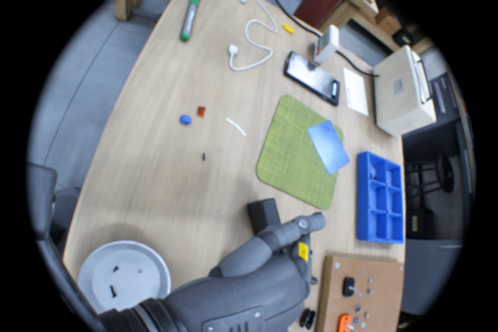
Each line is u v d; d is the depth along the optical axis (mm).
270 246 149
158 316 96
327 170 408
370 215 432
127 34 1169
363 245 412
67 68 984
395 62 491
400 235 438
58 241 650
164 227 273
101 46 1089
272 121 379
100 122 1021
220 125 338
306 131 407
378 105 518
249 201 331
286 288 129
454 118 1204
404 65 460
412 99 422
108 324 81
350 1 764
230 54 376
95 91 1036
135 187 269
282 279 130
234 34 391
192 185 300
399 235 440
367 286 373
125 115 281
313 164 397
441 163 1307
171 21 341
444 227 1620
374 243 427
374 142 498
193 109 325
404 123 469
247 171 340
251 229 322
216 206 308
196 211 295
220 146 330
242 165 339
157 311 98
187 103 323
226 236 304
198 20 364
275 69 413
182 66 332
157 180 282
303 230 165
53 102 929
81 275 199
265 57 409
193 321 105
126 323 87
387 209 426
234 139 343
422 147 1664
